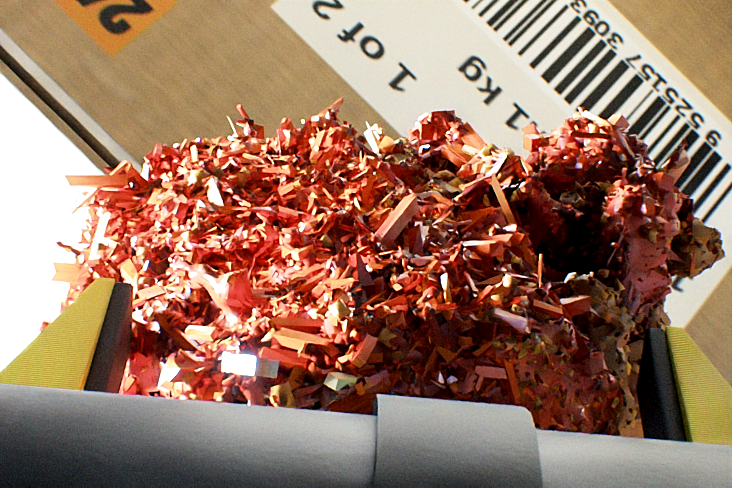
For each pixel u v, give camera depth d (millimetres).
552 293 200
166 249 222
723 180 520
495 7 511
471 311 195
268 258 215
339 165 236
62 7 451
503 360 192
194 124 453
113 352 200
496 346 191
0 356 501
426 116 262
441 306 193
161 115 450
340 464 106
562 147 249
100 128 442
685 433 196
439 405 112
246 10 474
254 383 186
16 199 459
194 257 214
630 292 223
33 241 465
